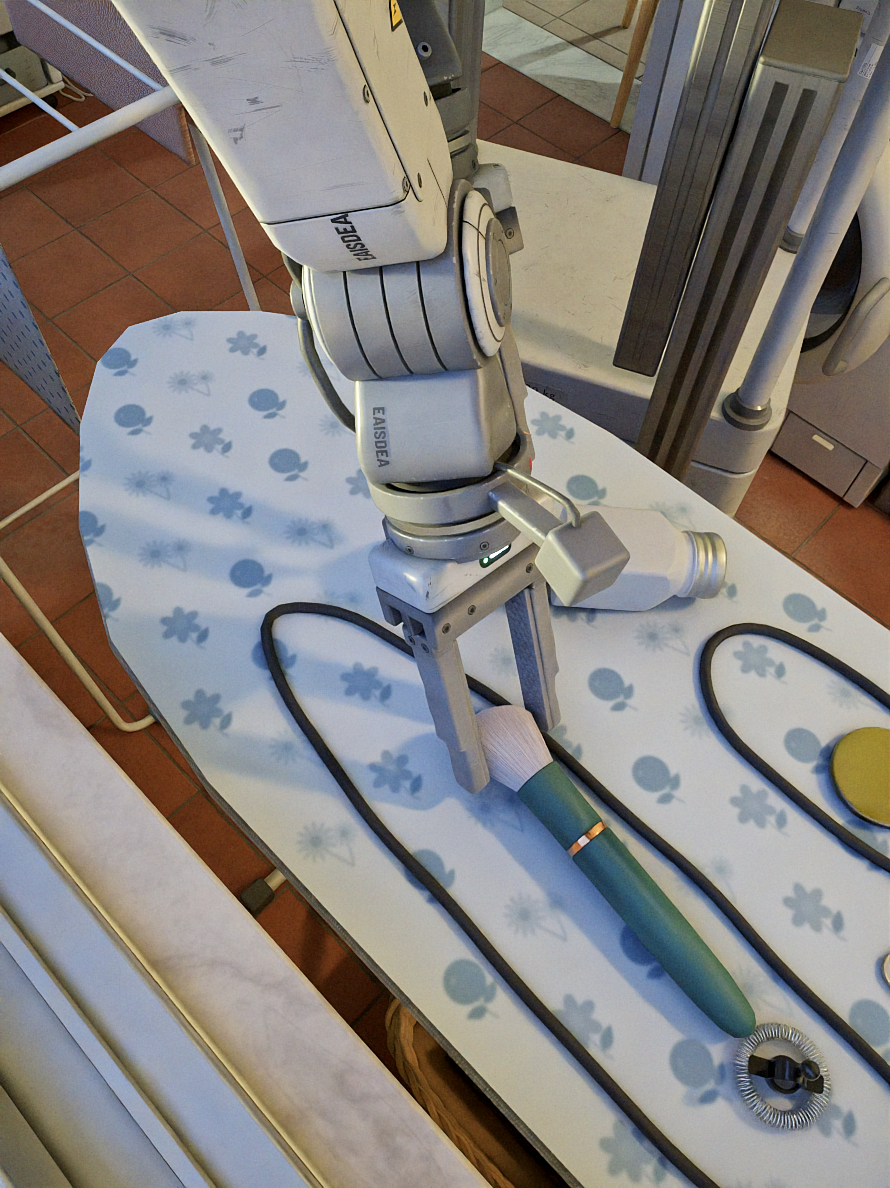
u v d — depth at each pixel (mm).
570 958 455
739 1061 434
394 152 257
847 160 749
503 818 490
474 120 746
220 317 674
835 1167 413
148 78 751
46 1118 319
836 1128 421
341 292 322
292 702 514
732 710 526
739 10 565
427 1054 1216
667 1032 440
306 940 1289
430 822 488
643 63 2432
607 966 454
